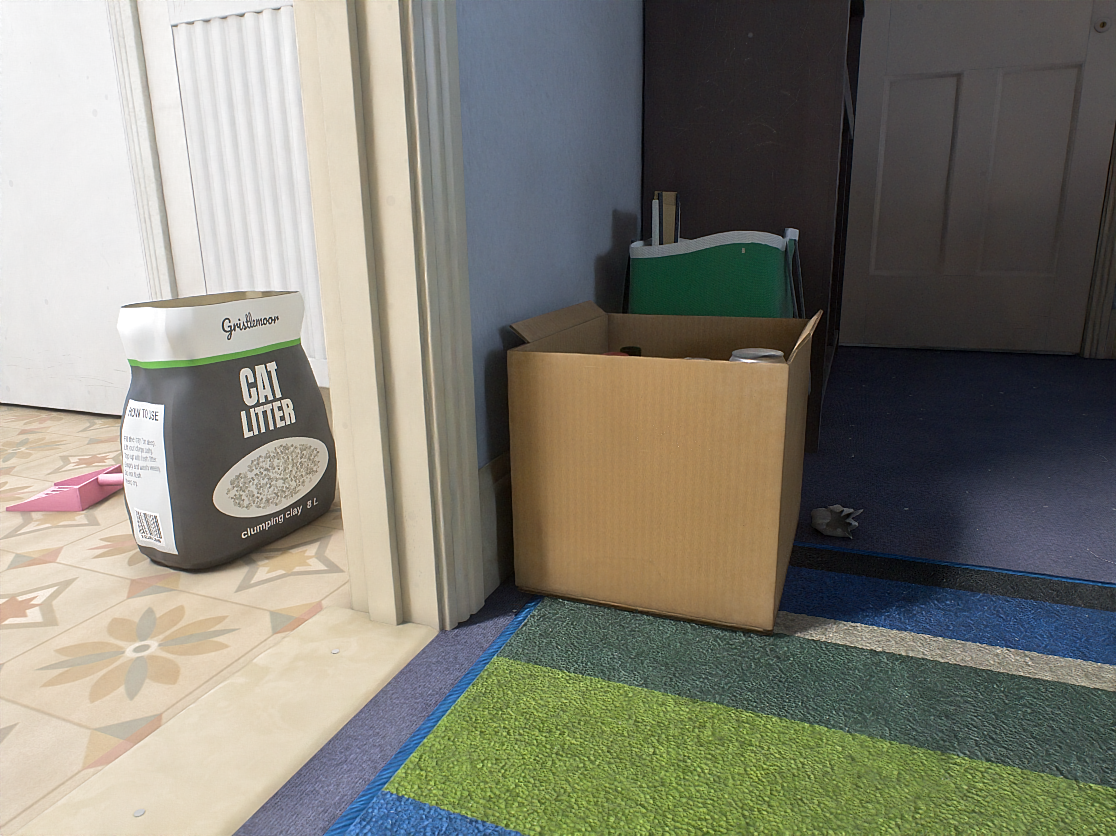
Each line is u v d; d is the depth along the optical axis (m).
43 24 1.364
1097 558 0.839
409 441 0.678
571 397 0.701
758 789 0.506
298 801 0.511
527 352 0.707
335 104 0.609
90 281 1.481
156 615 0.762
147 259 1.396
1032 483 1.076
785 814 0.484
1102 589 0.760
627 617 0.730
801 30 1.090
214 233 1.208
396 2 0.580
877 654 0.658
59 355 1.571
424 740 0.562
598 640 0.691
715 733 0.562
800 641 0.681
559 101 0.890
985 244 2.024
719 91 1.152
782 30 1.099
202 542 0.837
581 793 0.506
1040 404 1.514
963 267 2.048
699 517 0.680
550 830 0.476
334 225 0.638
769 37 1.108
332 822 0.492
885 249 2.120
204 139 1.172
